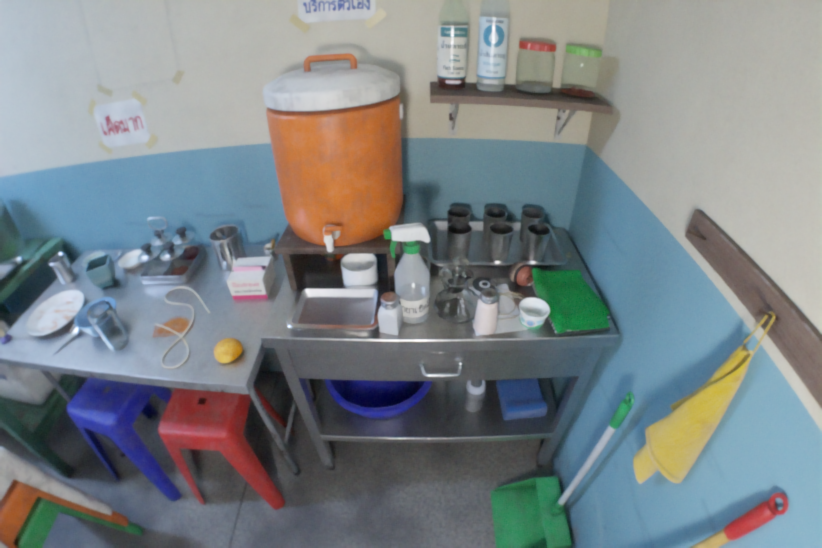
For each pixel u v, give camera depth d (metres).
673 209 0.710
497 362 0.975
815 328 0.373
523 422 1.287
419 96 1.055
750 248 0.501
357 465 1.423
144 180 1.165
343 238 0.922
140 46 0.899
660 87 0.716
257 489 1.170
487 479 1.386
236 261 1.186
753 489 0.449
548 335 0.910
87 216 1.233
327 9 0.896
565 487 1.258
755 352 0.485
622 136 0.908
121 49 0.895
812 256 0.385
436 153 1.162
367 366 0.976
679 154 0.677
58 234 1.274
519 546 1.171
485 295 0.856
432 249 1.140
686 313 0.670
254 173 1.179
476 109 1.081
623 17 0.825
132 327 0.966
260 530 1.182
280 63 0.977
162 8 0.844
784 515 0.381
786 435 0.406
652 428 0.633
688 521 0.588
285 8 0.887
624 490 0.849
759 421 0.461
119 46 0.889
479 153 1.164
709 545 0.470
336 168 0.810
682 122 0.656
